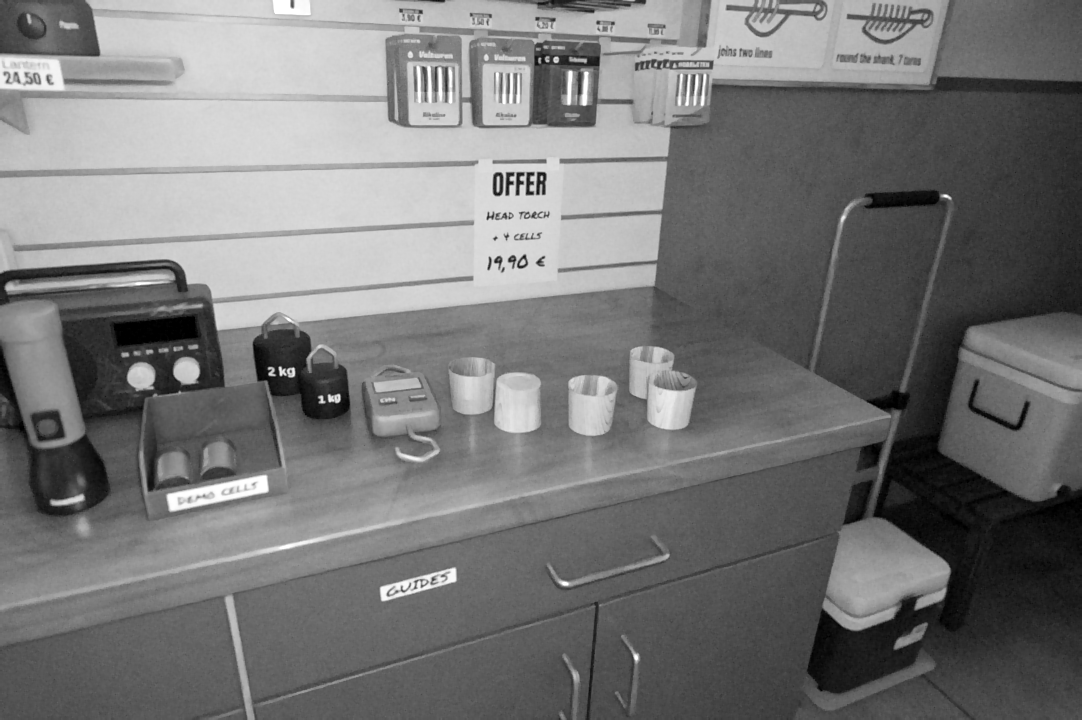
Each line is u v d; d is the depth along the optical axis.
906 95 1.521
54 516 0.659
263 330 0.897
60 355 0.627
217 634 0.661
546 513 0.739
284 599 0.676
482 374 0.906
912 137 1.574
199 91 0.975
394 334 1.117
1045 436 1.633
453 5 1.063
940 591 1.571
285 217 1.082
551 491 0.730
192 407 0.780
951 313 1.864
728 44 1.295
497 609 0.793
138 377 0.811
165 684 0.659
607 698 0.934
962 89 1.579
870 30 1.408
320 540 0.642
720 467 0.819
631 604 0.881
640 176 1.302
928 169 1.631
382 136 1.094
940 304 1.832
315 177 1.077
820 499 0.955
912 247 1.708
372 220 1.136
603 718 0.947
